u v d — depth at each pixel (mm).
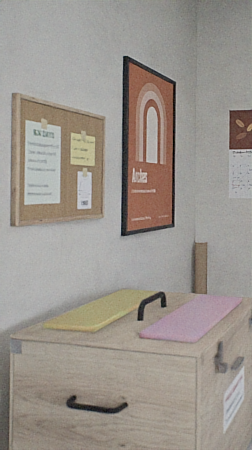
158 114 2066
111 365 1067
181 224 2349
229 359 1225
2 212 1227
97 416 1074
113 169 1742
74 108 1484
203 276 2434
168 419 1031
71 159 1479
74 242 1520
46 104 1360
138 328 1190
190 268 2465
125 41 1819
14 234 1268
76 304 1532
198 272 2433
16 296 1277
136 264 1912
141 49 1942
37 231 1354
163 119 2115
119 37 1777
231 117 2476
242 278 2453
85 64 1572
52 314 1419
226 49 2491
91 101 1606
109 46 1711
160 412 1036
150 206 1998
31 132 1308
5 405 1241
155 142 2040
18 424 1126
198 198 2522
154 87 2028
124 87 1795
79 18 1539
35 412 1115
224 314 1299
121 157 1796
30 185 1305
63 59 1462
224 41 2495
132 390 1053
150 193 1998
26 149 1290
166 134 2145
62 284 1463
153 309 1378
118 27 1770
